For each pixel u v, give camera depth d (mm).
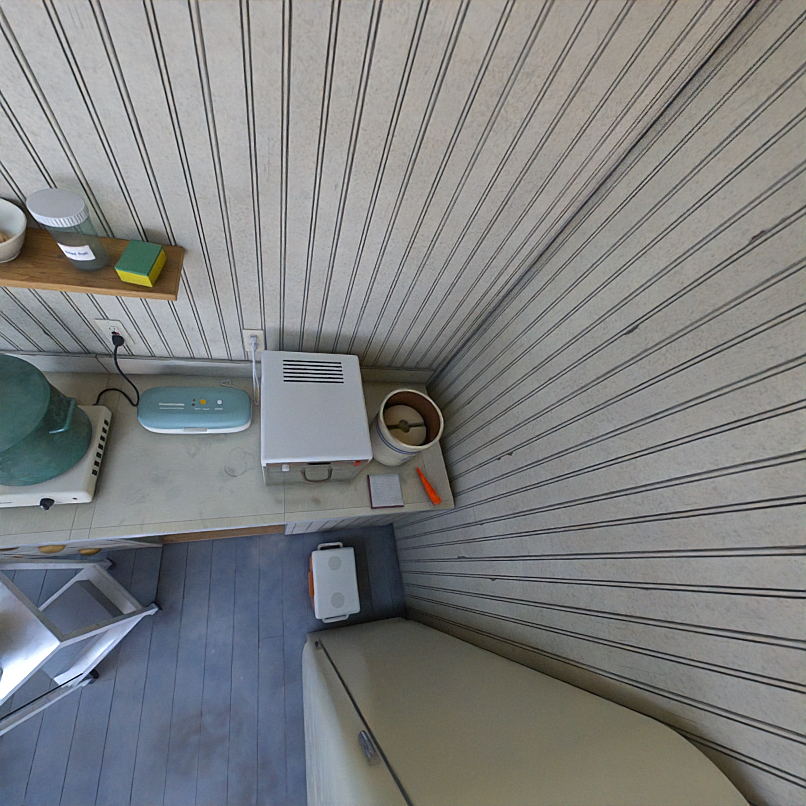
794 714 463
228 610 1656
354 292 938
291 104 538
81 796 1277
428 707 730
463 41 492
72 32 443
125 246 707
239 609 1669
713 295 541
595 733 568
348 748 618
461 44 495
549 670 881
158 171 606
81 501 929
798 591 459
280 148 594
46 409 748
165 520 982
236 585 1713
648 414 639
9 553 1280
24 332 944
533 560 931
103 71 480
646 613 647
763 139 484
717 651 543
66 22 435
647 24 497
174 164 598
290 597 1748
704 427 556
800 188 451
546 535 884
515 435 994
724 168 526
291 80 511
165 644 1539
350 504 1140
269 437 864
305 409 927
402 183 676
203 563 1721
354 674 986
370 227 757
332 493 1142
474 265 895
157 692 1460
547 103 575
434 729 639
